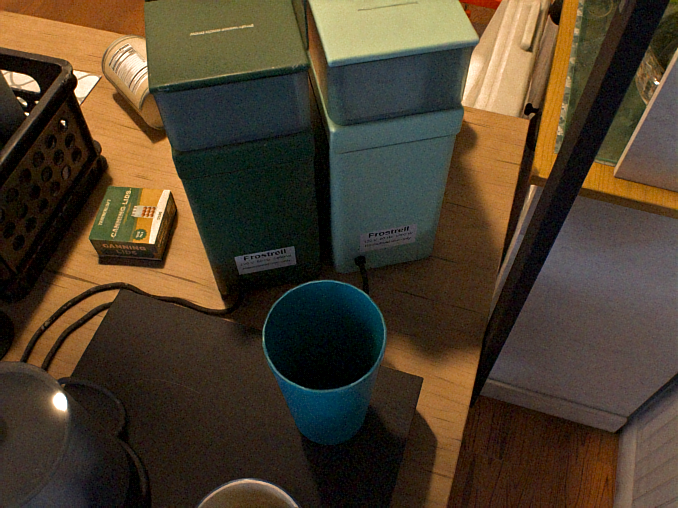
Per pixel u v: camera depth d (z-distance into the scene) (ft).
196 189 1.737
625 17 1.034
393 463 1.675
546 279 3.611
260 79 1.915
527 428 4.951
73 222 2.438
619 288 3.466
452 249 2.356
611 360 4.114
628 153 2.763
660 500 3.887
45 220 2.283
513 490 4.691
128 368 1.829
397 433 1.719
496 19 4.106
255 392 1.787
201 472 1.664
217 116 1.832
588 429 4.940
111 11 7.928
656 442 4.207
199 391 1.789
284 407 1.762
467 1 4.716
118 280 2.292
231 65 1.464
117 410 1.759
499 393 4.969
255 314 2.212
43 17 7.884
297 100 1.866
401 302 2.234
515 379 4.771
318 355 1.690
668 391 4.239
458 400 2.034
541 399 4.827
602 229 3.123
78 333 2.175
